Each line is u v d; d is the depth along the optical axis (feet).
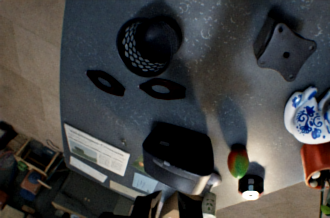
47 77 3.697
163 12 0.737
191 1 0.675
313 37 0.697
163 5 0.703
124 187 2.906
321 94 0.970
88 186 7.759
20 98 4.448
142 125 1.565
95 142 1.877
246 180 1.904
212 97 1.201
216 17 0.734
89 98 1.345
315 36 0.689
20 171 6.519
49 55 3.107
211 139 1.578
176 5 0.700
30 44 2.787
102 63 1.044
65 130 1.802
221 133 1.493
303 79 0.925
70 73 1.121
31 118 5.385
